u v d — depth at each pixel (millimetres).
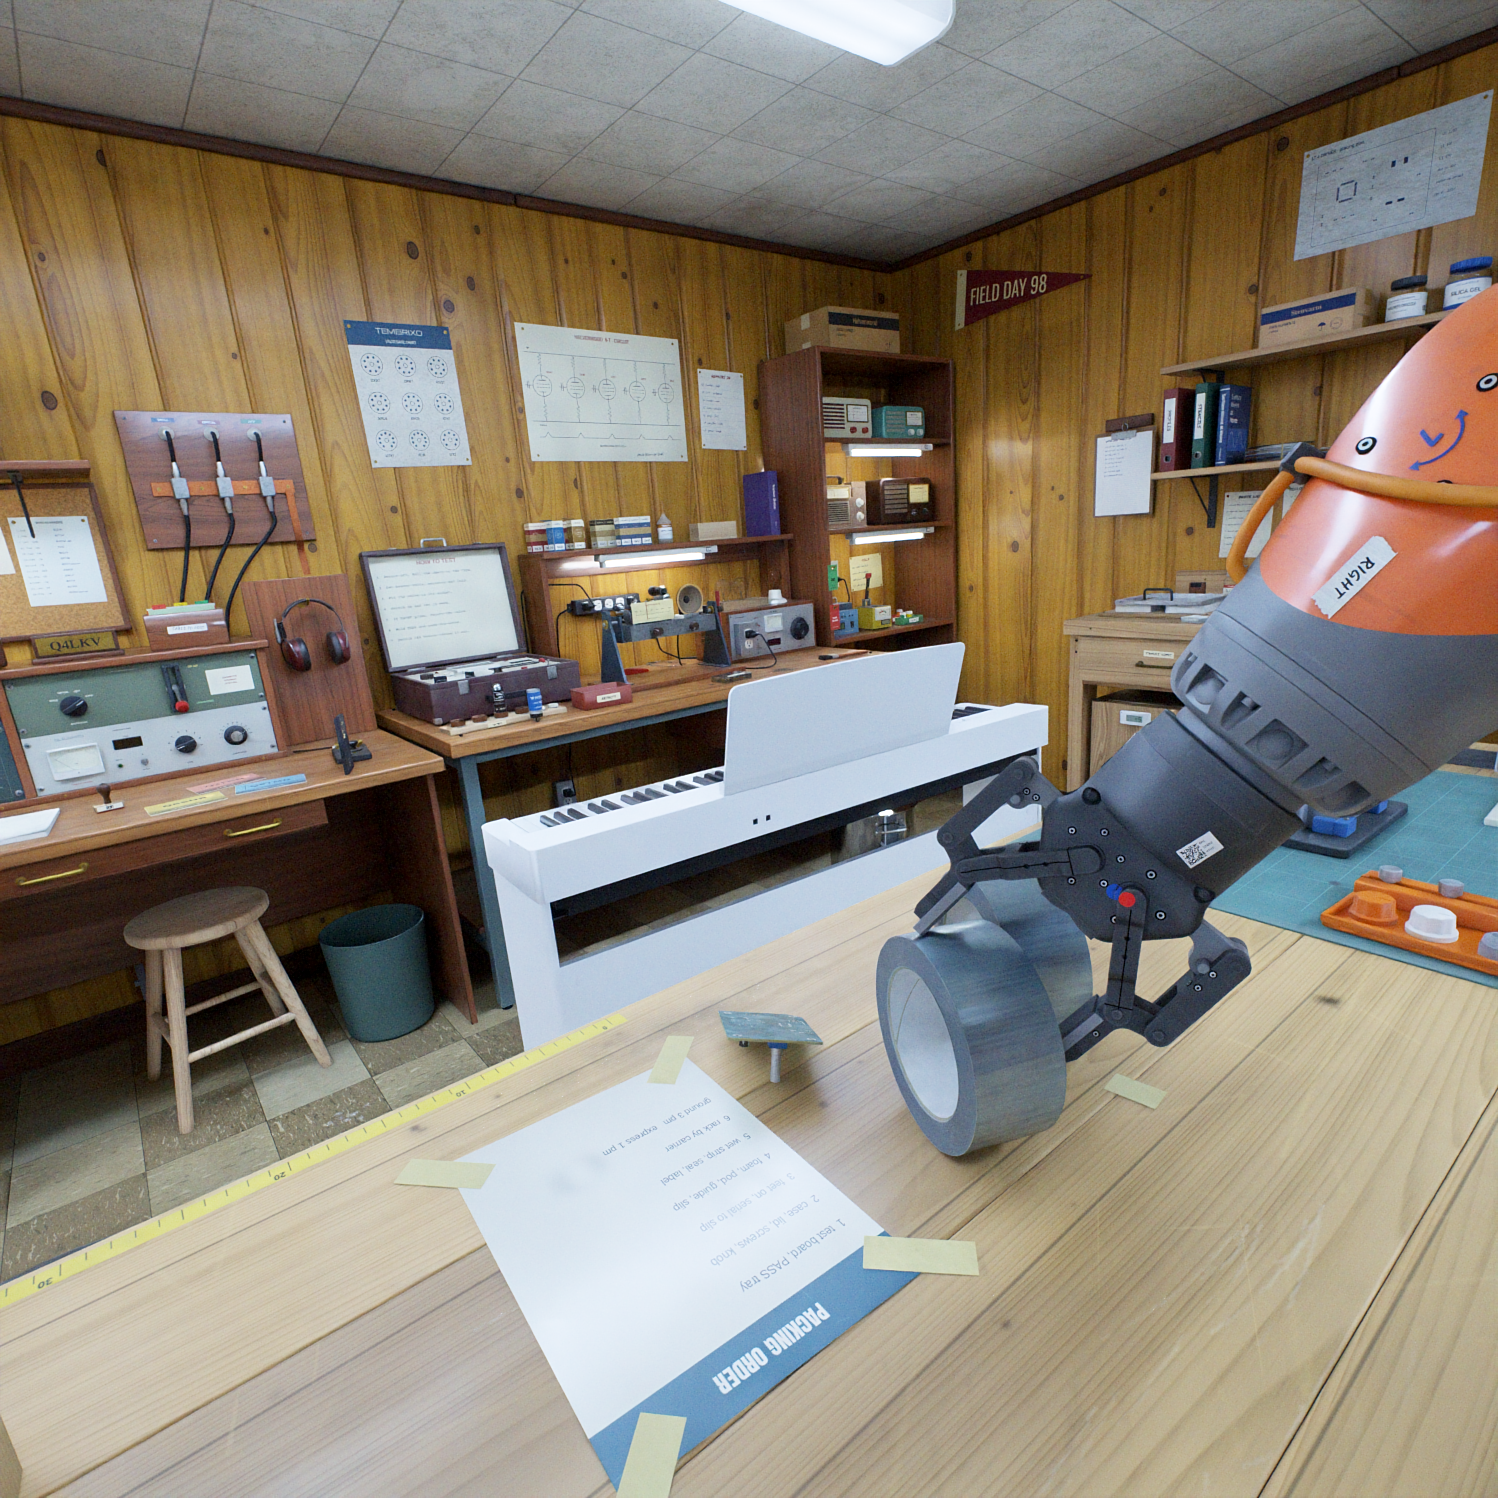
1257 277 2577
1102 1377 319
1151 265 2800
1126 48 2035
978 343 3360
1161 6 1874
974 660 3716
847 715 1634
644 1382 329
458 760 2123
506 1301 370
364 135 2173
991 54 2016
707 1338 346
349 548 2478
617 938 2683
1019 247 3141
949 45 1965
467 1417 322
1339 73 2236
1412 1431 293
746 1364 334
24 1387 348
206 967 2420
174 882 2278
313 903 2506
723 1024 520
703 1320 354
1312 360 2512
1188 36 2003
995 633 3598
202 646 2042
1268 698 322
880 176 2673
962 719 1983
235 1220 429
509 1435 314
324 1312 372
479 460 2669
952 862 426
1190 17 1925
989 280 3259
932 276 3456
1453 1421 295
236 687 2089
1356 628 302
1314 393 2526
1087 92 2235
